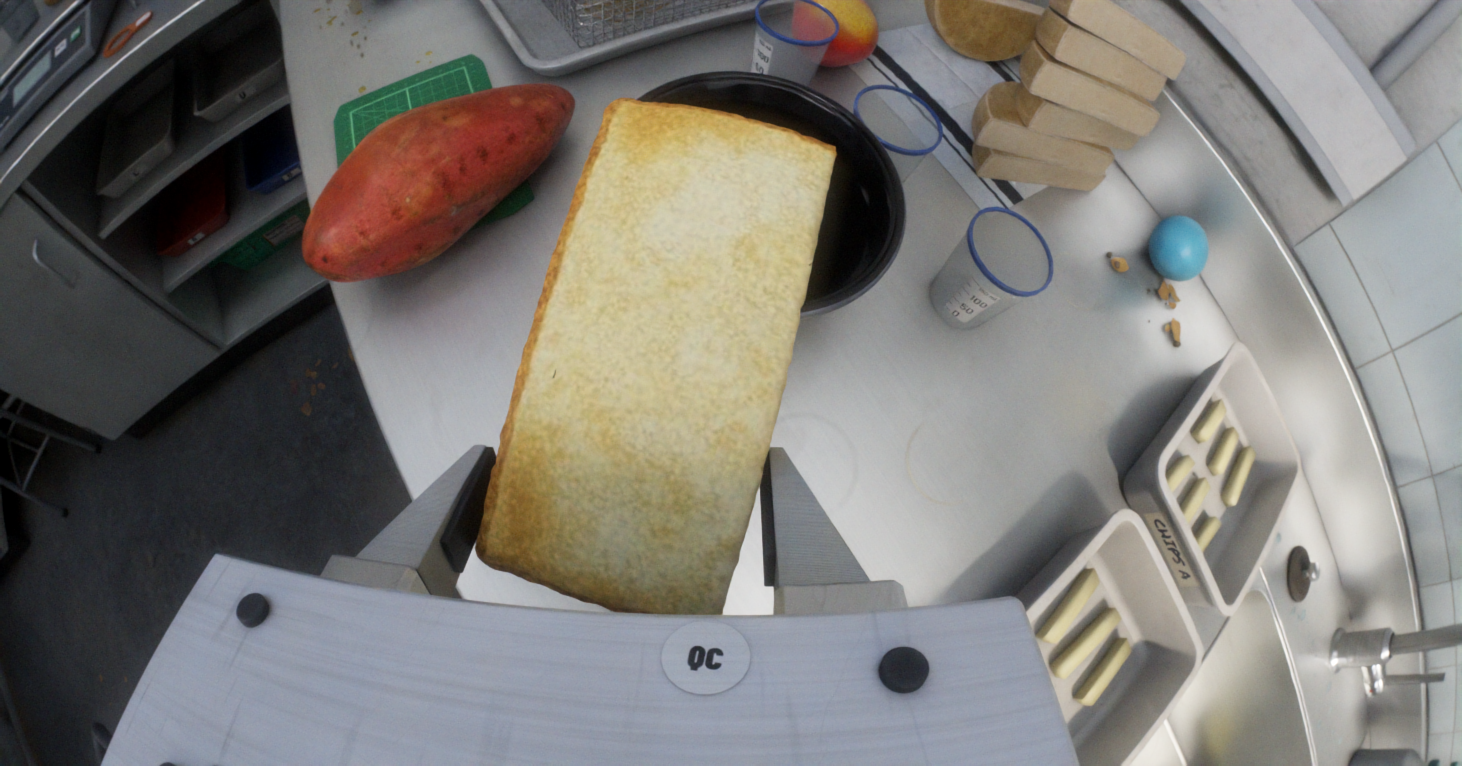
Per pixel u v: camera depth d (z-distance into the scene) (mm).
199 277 942
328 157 346
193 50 700
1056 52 309
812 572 98
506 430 118
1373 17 170
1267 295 378
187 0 399
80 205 497
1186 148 392
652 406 115
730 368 116
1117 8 281
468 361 314
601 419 115
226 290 1029
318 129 353
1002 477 339
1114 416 368
